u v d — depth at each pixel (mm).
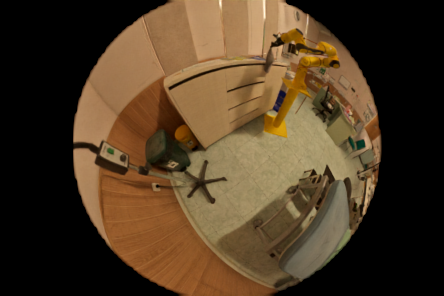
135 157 516
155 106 659
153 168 734
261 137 1229
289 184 871
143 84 403
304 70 382
